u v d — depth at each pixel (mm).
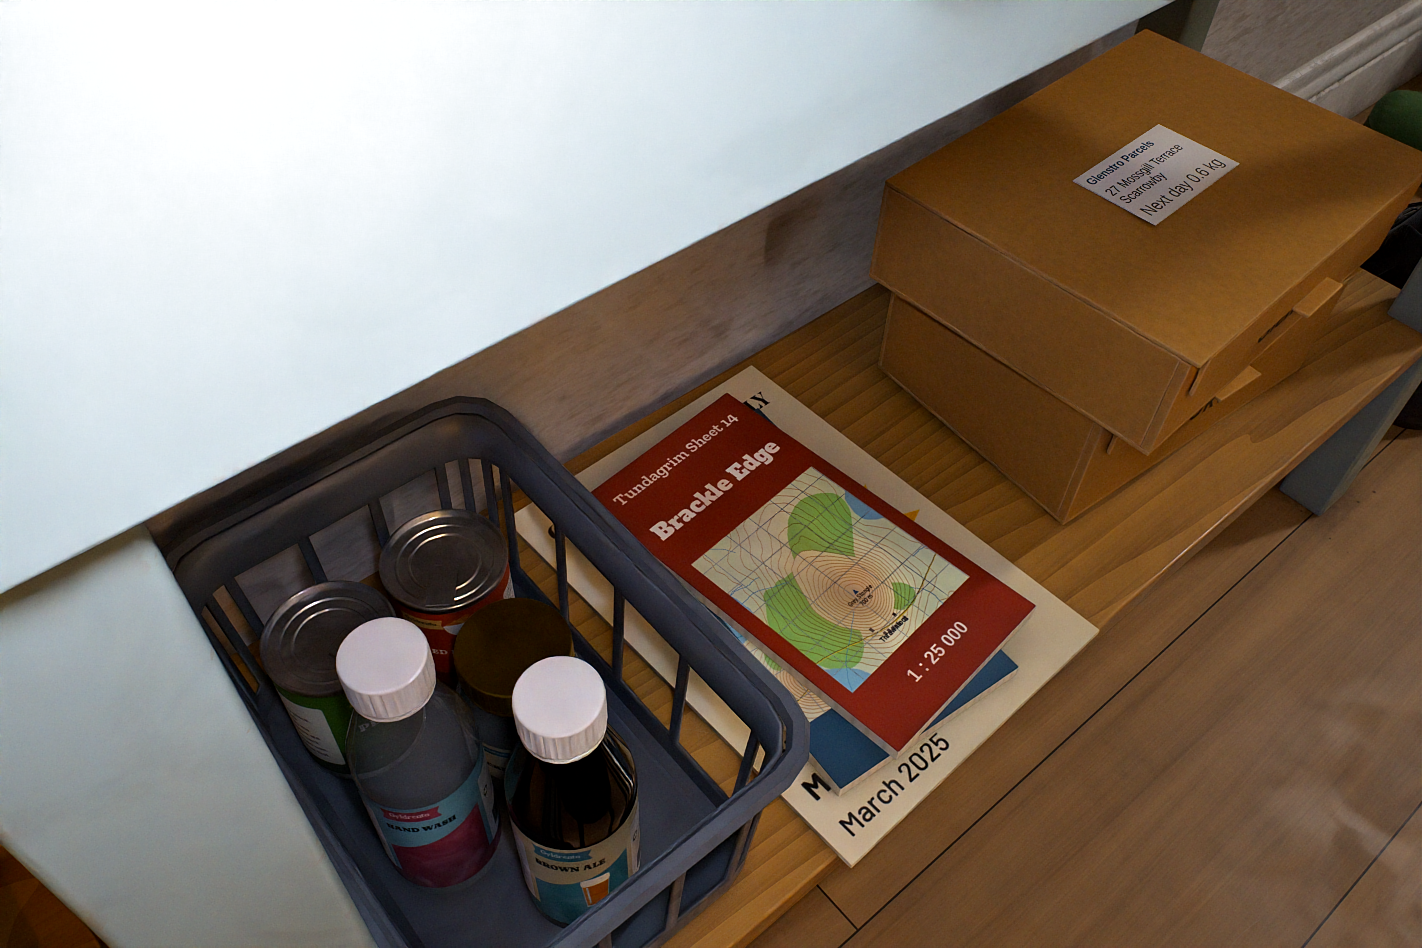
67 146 100
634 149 146
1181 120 709
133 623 166
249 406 130
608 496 683
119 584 160
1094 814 796
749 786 453
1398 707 857
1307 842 786
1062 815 795
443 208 132
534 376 705
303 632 543
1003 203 647
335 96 114
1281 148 692
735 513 677
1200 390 615
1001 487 724
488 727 604
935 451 743
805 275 837
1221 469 738
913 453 741
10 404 111
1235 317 589
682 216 160
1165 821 794
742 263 777
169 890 211
